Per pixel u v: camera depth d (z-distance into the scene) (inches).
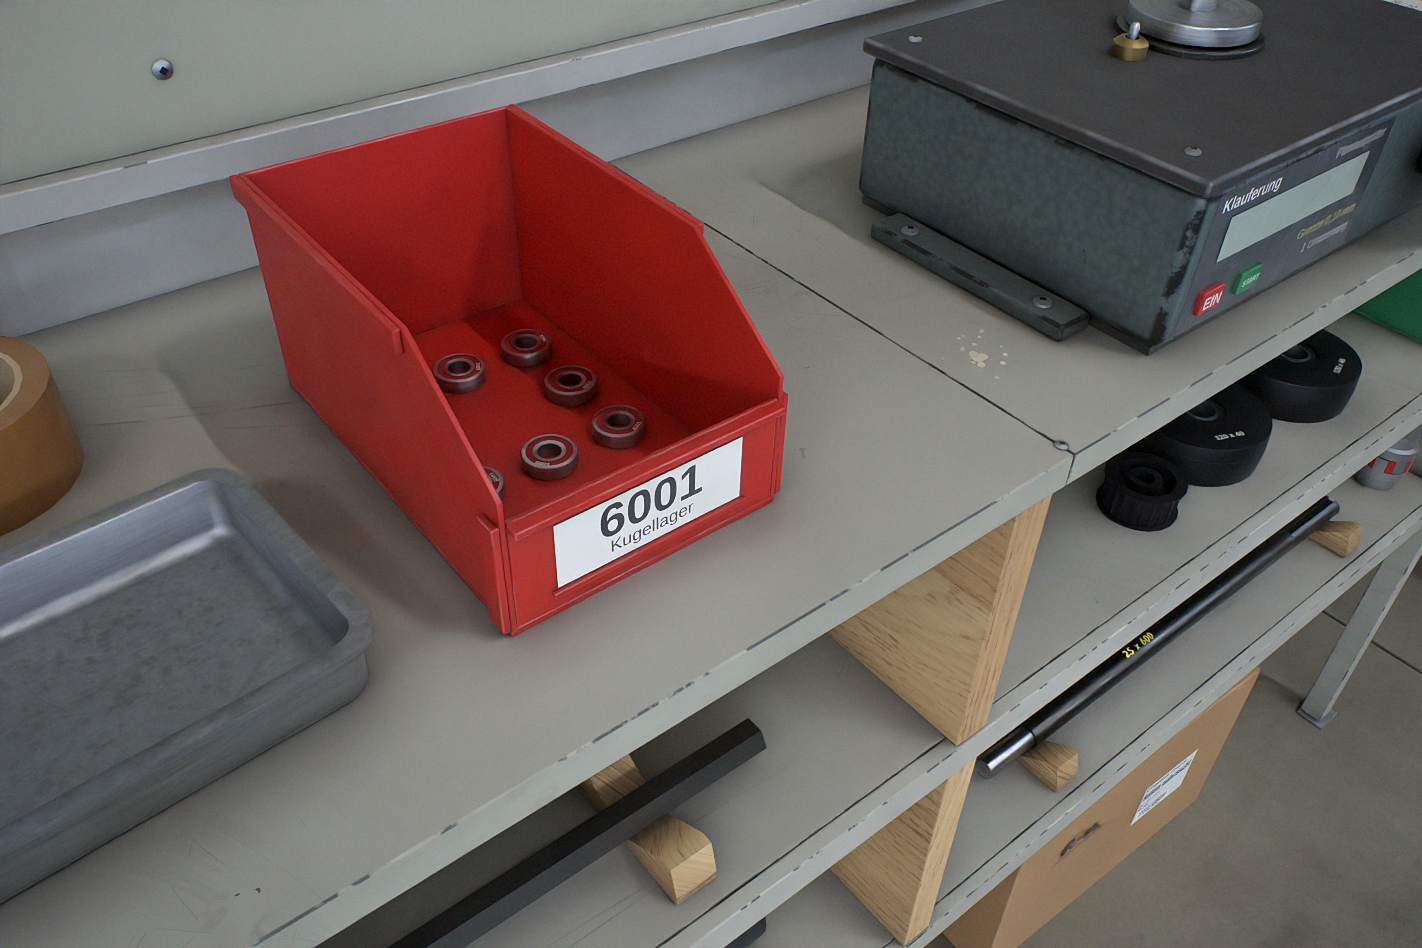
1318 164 26.53
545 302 26.59
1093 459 24.53
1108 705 44.48
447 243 25.37
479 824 17.09
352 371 20.79
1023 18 30.78
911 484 22.90
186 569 20.29
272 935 15.38
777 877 27.10
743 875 27.11
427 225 24.81
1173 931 56.10
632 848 27.33
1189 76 27.91
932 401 25.08
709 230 30.69
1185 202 24.26
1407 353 45.37
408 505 21.29
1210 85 27.50
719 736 28.65
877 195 31.34
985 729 30.65
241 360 25.40
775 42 35.63
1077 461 24.05
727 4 31.85
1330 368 41.54
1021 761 42.14
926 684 30.11
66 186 23.18
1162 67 28.32
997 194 28.09
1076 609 34.11
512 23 28.03
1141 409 25.10
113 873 15.95
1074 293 27.41
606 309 24.44
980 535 22.93
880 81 29.66
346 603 18.08
